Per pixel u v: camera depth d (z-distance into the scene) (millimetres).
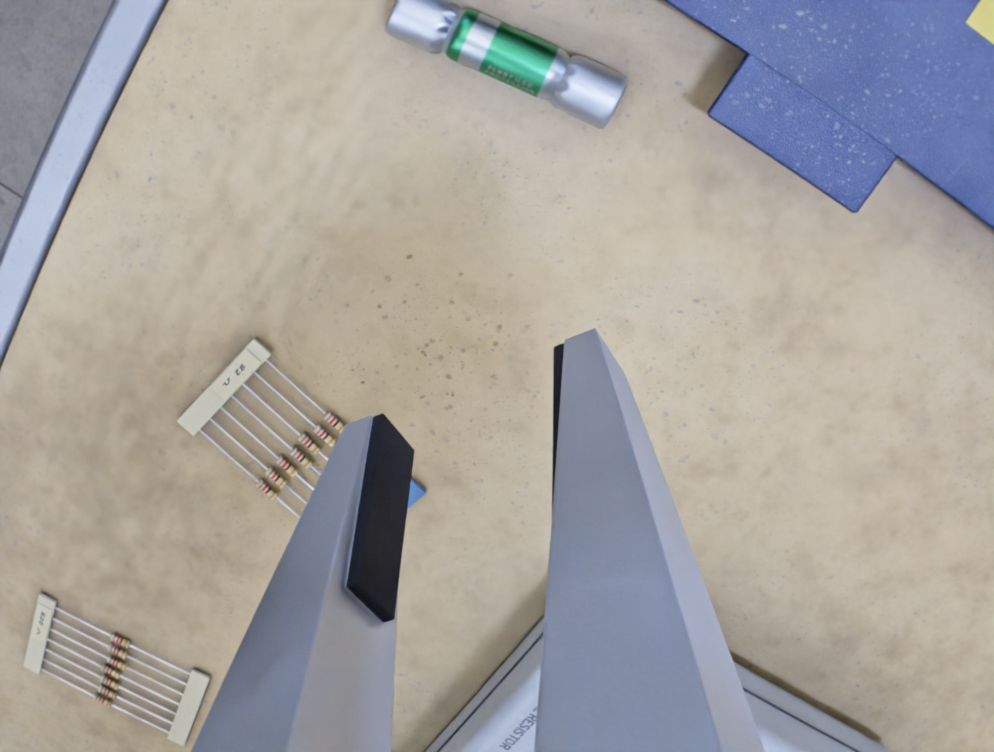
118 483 324
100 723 369
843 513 299
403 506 169
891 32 230
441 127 269
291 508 319
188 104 274
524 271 282
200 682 350
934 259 266
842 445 290
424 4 245
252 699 137
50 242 296
